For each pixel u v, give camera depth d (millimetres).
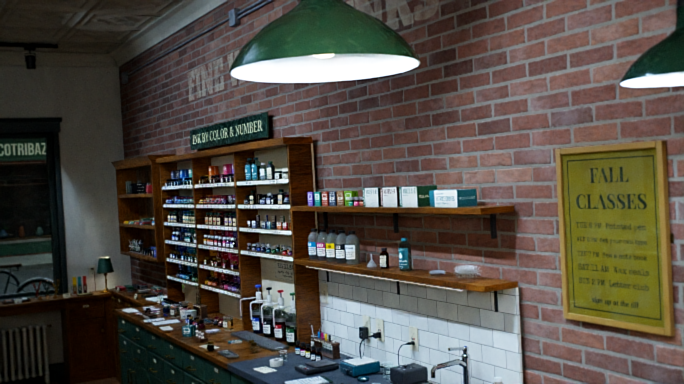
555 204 2958
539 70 2992
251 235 5283
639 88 2597
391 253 3961
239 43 5500
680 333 2516
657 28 2527
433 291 3611
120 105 8389
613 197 2706
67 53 8009
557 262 2971
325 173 4518
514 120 3126
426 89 3625
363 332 4106
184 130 6644
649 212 2580
